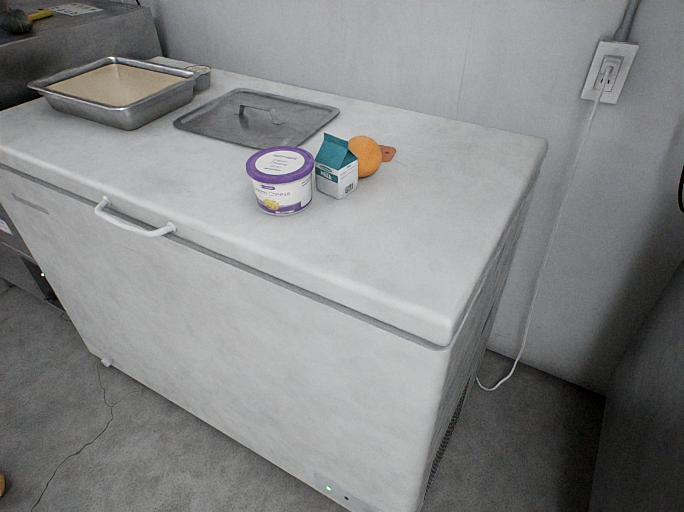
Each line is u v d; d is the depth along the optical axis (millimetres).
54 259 1219
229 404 1182
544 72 1036
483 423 1413
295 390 941
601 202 1137
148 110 1042
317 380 869
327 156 786
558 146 1112
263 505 1237
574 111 1051
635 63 944
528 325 1355
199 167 906
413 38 1140
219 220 769
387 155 930
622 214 1128
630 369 1161
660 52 914
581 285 1297
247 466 1317
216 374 1110
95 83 1123
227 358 1022
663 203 1068
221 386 1139
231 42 1431
